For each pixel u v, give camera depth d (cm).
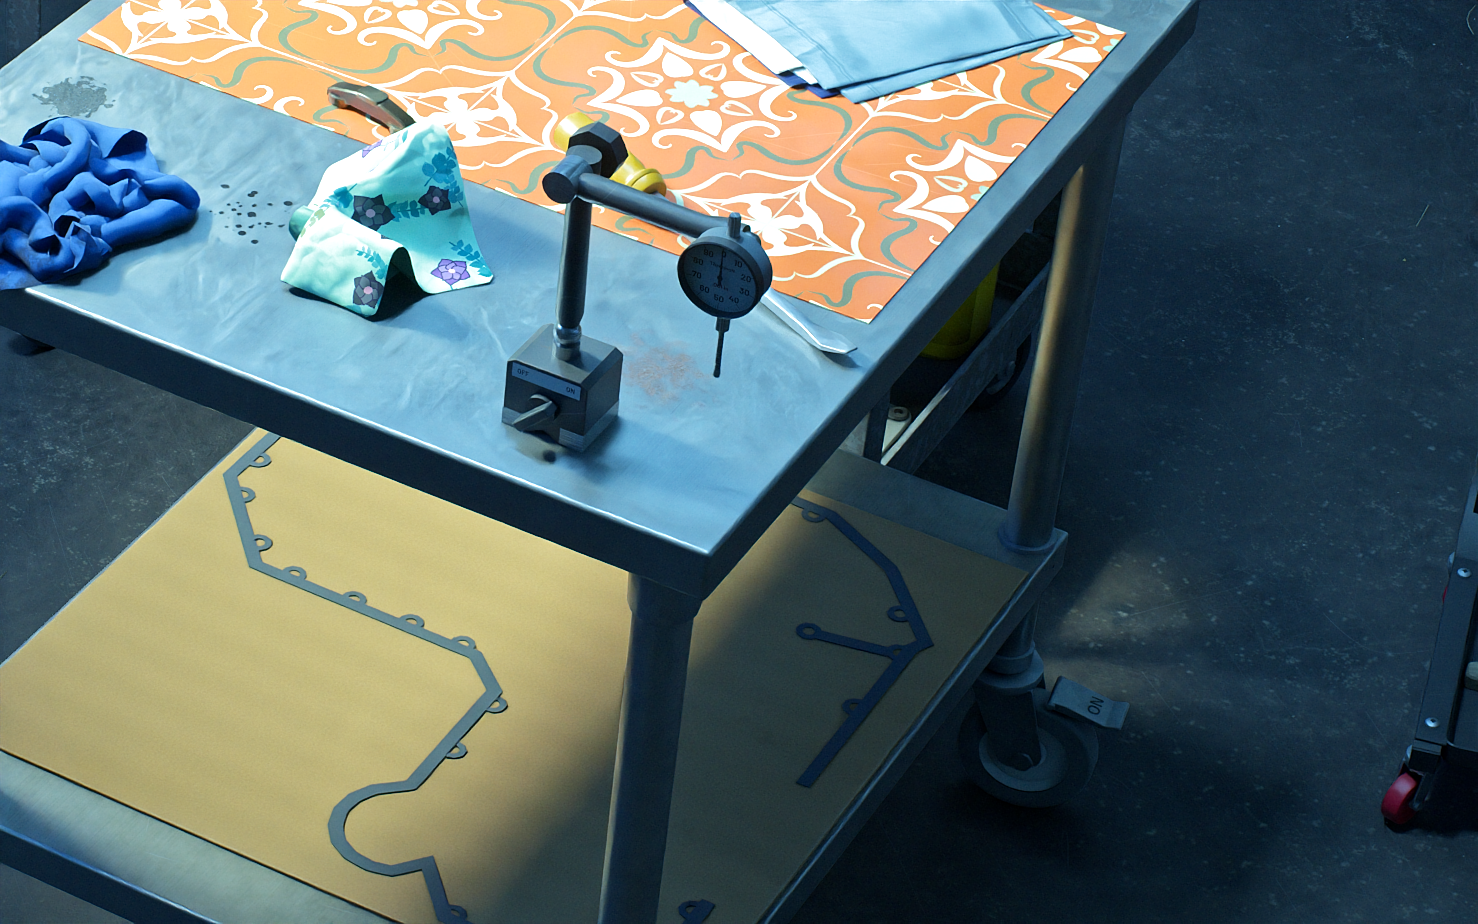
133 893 322.8
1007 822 378.8
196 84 315.0
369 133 310.9
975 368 405.8
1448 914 371.6
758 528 280.1
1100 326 443.8
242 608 350.5
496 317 293.2
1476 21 500.9
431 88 316.5
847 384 289.4
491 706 342.4
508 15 325.7
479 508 281.1
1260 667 399.0
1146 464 424.4
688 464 280.8
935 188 309.8
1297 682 397.4
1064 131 317.5
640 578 280.7
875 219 305.9
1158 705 393.5
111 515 407.1
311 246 293.5
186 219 298.6
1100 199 342.9
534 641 349.5
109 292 292.6
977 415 429.5
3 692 339.7
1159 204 463.6
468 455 280.1
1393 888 374.1
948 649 352.0
